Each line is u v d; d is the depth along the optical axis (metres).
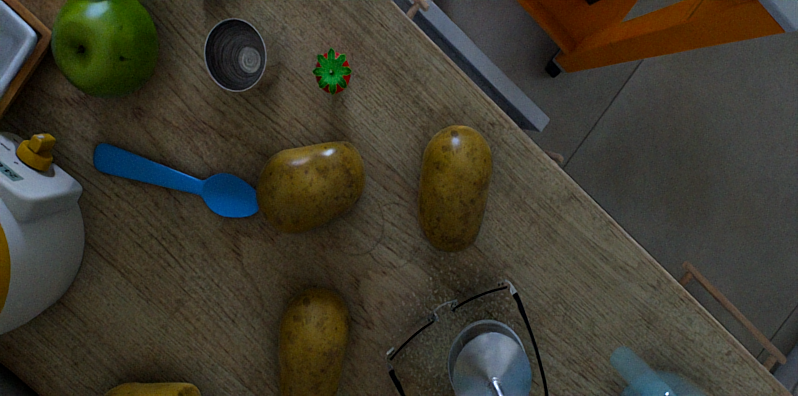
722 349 0.639
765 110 1.473
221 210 0.607
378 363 0.632
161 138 0.605
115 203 0.610
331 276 0.622
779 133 1.479
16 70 0.550
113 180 0.608
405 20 0.599
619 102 1.463
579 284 0.629
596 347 0.636
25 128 0.601
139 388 0.585
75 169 0.606
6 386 0.628
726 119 1.473
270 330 0.626
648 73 1.458
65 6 0.527
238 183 0.605
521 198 0.619
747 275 1.511
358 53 0.601
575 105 1.461
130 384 0.595
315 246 0.619
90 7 0.520
